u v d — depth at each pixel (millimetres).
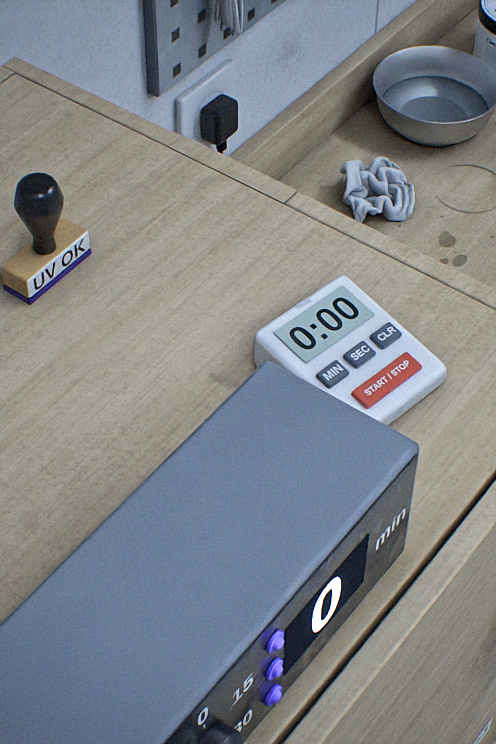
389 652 687
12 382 800
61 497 747
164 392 795
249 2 1346
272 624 603
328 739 663
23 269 831
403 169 1572
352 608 694
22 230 883
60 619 598
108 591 608
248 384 686
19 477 755
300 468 653
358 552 656
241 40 1395
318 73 1561
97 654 587
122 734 563
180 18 1264
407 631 695
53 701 572
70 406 788
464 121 1534
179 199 903
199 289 849
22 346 818
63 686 577
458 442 773
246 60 1421
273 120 1516
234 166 925
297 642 644
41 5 1119
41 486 751
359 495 643
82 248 858
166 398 793
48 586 609
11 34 1105
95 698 573
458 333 827
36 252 840
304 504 639
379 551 686
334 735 669
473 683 909
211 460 655
